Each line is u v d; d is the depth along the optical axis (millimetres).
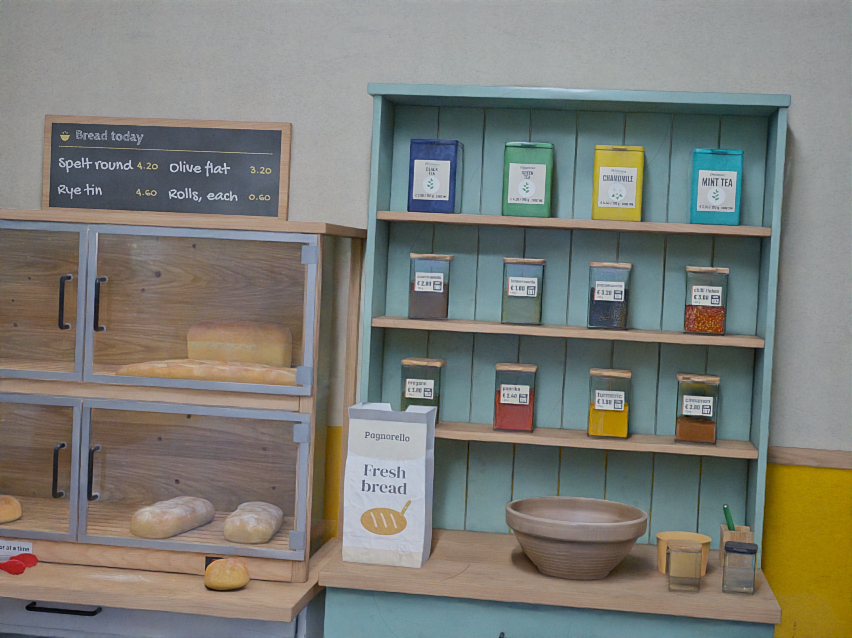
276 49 3031
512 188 2801
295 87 3028
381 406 2714
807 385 2888
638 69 2916
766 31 2875
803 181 2874
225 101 3052
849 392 2876
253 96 3042
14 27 3119
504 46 2956
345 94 3012
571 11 2933
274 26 3030
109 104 3092
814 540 2898
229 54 3047
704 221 2748
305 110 3026
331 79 3015
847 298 2870
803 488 2897
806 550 2901
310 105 3024
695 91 2900
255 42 3037
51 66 3109
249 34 3039
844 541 2889
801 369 2889
